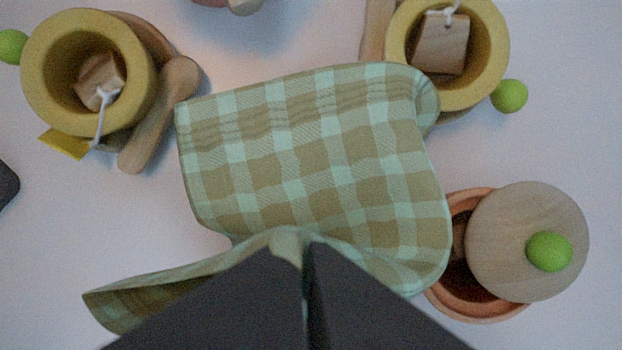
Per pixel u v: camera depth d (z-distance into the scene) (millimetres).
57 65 196
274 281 92
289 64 226
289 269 98
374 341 78
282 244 107
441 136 230
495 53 190
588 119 231
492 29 190
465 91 191
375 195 179
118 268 229
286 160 183
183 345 70
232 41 225
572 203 180
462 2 189
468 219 202
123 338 69
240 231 193
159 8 223
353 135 175
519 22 228
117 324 158
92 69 203
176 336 71
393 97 171
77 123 190
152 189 228
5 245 227
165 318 75
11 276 228
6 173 218
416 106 189
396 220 182
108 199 227
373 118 172
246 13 182
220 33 225
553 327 236
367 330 81
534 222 173
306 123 182
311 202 185
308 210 186
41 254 228
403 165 170
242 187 184
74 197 227
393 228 184
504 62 190
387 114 170
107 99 189
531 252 165
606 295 235
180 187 228
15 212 227
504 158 231
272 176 183
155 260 229
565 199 179
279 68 226
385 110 171
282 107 184
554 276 175
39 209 227
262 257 102
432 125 199
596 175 232
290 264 101
